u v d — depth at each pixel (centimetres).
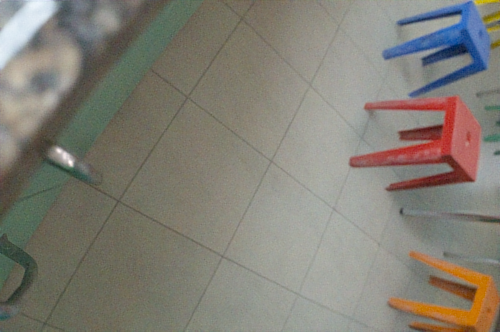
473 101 217.1
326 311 121.2
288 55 116.7
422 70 173.3
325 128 125.4
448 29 124.3
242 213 102.3
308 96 121.2
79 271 75.2
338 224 126.8
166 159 89.4
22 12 6.3
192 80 95.0
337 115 129.7
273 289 107.5
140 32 10.2
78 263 75.2
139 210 84.5
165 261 87.6
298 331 112.9
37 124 6.5
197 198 93.9
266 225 107.3
